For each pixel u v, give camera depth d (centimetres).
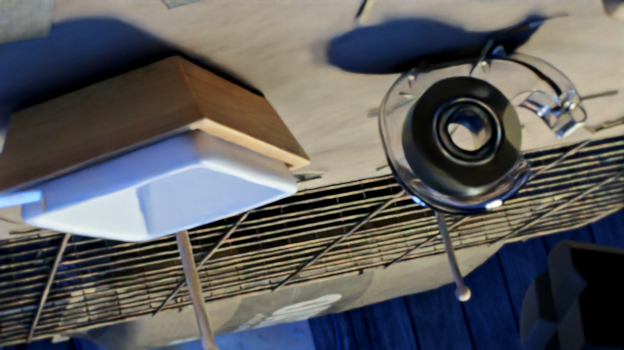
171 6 37.3
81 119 48.3
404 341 370.9
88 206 52.9
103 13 42.8
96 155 47.2
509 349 379.4
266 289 151.1
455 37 55.8
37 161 48.3
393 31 52.7
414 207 179.0
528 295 15.8
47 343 335.1
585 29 59.7
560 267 14.9
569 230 397.3
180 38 47.2
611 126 84.1
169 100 46.9
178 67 47.4
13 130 49.6
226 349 251.9
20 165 48.6
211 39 48.1
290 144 55.5
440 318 376.3
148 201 57.9
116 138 47.1
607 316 14.0
